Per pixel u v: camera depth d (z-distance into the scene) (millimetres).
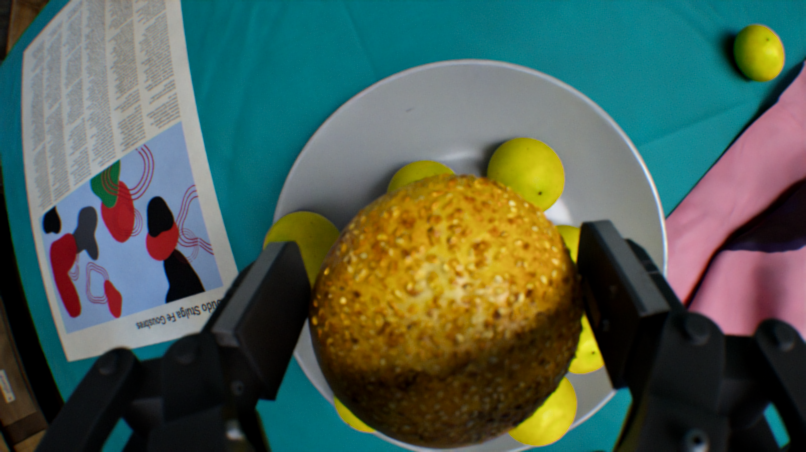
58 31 310
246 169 273
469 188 88
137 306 301
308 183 223
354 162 233
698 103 217
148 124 287
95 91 299
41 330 339
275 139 268
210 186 279
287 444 284
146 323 300
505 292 77
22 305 1015
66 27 307
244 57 269
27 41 325
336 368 89
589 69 230
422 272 80
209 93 276
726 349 50
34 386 941
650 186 183
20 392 559
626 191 198
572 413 176
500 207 85
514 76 194
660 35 218
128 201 295
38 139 321
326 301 90
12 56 334
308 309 106
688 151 221
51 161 316
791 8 185
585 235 88
